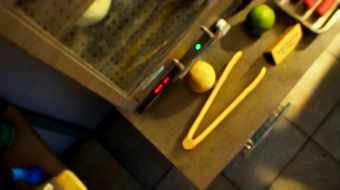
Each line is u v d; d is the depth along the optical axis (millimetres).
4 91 950
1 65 872
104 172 1469
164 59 616
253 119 746
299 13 781
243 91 737
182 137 766
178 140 766
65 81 1168
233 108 760
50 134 1333
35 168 828
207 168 740
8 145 877
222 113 737
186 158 754
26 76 985
